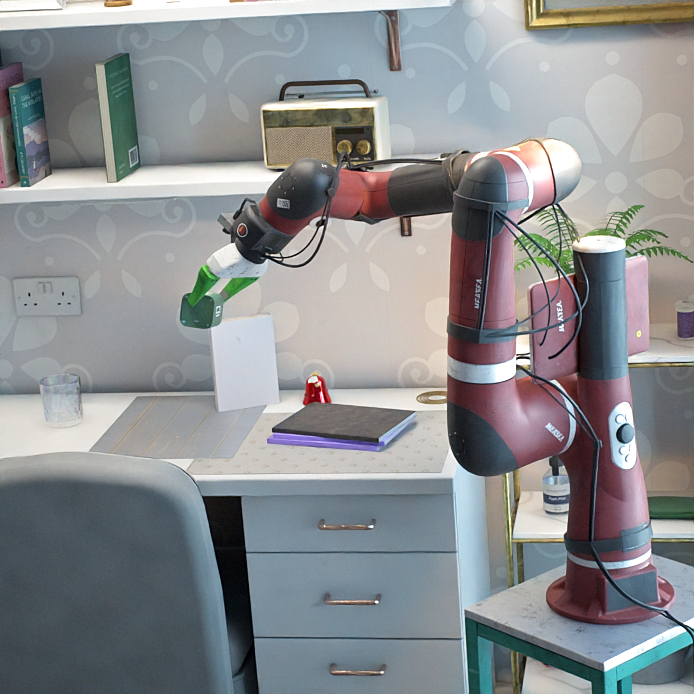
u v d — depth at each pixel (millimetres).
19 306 3884
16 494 3241
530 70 3568
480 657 3001
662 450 3745
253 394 3713
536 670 3781
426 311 3745
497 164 2698
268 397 3724
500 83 3586
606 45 3530
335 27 3608
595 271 2802
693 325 3505
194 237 3783
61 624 3351
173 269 3811
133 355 3882
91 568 3286
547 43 3548
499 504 3839
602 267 2799
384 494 3270
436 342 3760
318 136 3510
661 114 3550
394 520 3320
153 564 3261
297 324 3800
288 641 3427
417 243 3707
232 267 3072
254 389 3711
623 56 3531
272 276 3779
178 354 3864
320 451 3425
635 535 2900
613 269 2803
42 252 3849
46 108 3756
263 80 3663
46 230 3833
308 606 3399
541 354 2821
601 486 2894
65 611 3337
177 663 3349
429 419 3563
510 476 3817
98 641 3355
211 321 3143
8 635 3381
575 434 2899
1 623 3372
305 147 3523
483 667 3010
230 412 3693
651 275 3645
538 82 3573
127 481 3201
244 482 3309
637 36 3515
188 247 3791
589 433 2884
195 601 3282
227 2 3441
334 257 3745
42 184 3617
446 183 2923
